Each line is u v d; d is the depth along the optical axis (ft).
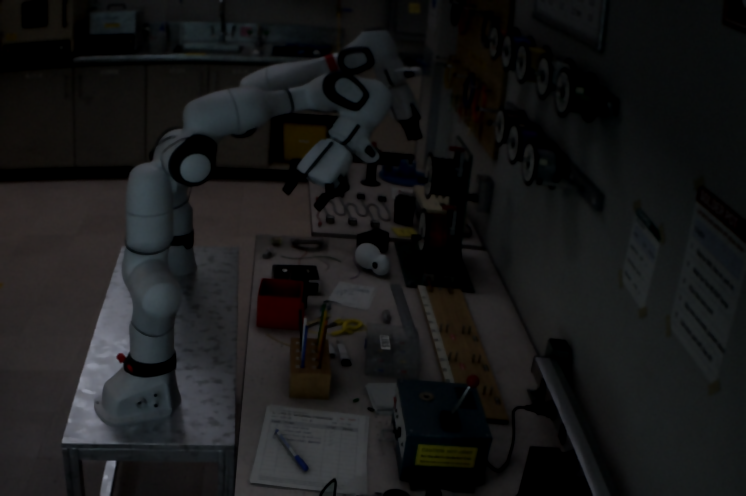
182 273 9.422
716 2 3.504
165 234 6.396
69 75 16.659
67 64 16.553
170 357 7.104
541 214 7.138
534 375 6.358
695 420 4.333
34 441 10.529
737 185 3.678
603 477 5.225
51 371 11.815
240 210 16.875
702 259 4.165
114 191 17.690
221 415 7.309
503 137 6.746
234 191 17.795
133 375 7.085
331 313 7.623
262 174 18.436
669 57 4.249
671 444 4.645
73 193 17.607
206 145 5.925
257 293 7.873
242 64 18.382
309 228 16.238
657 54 4.412
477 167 9.495
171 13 17.622
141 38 17.033
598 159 5.667
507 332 7.553
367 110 6.187
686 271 4.379
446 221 8.324
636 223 5.064
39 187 17.973
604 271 5.698
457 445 5.587
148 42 17.919
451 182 7.960
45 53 16.579
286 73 7.770
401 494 5.453
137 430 7.098
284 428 6.189
